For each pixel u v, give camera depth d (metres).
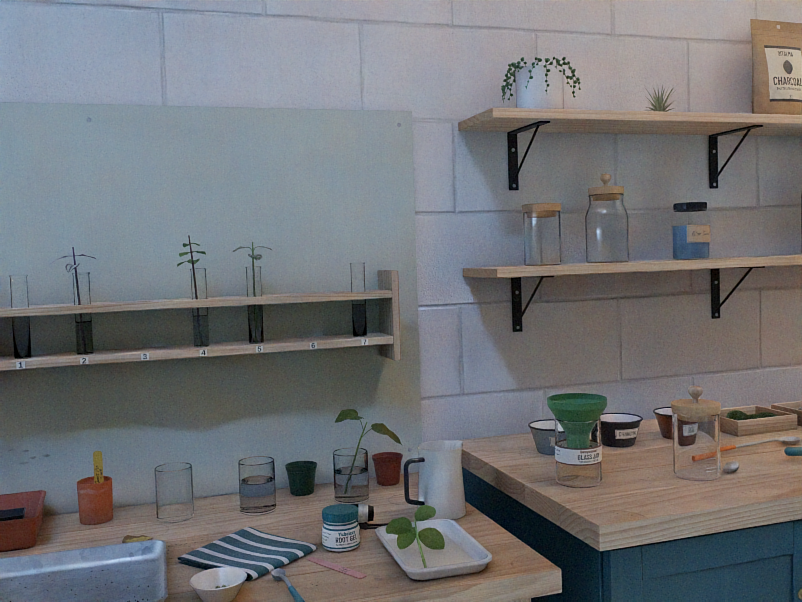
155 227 1.620
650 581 1.285
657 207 1.986
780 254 2.103
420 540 1.314
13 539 1.381
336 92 1.734
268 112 1.679
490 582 1.193
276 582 1.214
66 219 1.570
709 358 2.048
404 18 1.774
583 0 1.905
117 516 1.558
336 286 1.736
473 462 1.694
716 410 1.445
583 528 1.281
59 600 1.171
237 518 1.521
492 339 1.865
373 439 1.773
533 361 1.899
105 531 1.472
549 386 1.914
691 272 2.022
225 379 1.672
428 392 1.822
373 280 1.761
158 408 1.634
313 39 1.715
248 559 1.287
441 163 1.812
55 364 1.479
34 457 1.567
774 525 1.349
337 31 1.730
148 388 1.627
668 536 1.274
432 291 1.816
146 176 1.611
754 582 1.347
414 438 1.802
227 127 1.655
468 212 1.836
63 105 1.561
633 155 1.960
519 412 1.892
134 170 1.604
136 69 1.611
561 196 1.906
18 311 1.457
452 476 1.469
